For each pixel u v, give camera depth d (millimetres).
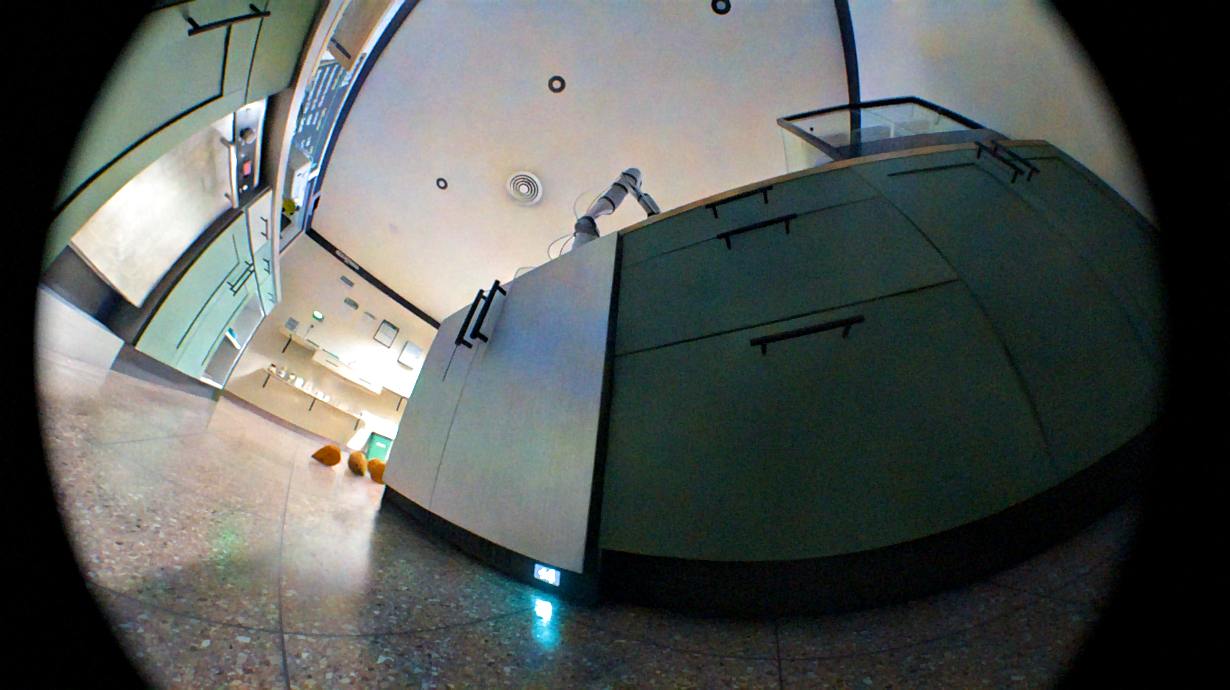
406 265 2627
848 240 347
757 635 180
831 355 293
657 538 296
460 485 503
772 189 462
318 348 1933
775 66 888
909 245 271
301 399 1801
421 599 201
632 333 507
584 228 1031
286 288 1746
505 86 1175
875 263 301
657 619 254
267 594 68
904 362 226
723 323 414
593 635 208
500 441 508
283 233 1583
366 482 888
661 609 287
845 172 412
